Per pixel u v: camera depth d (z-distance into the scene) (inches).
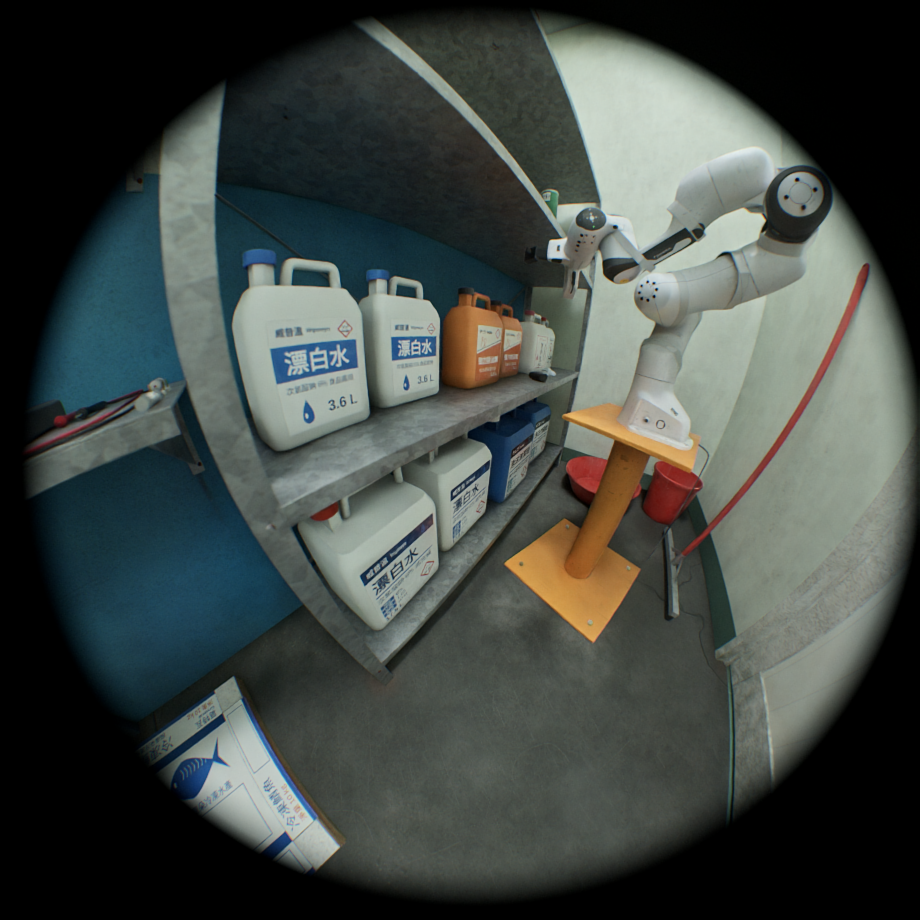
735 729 10.57
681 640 22.60
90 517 6.35
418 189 14.15
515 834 7.67
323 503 9.60
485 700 19.12
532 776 12.18
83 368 4.96
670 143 21.08
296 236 13.99
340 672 19.87
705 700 14.97
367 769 11.83
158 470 10.87
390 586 20.04
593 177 26.59
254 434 13.60
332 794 9.10
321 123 5.77
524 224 20.14
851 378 9.57
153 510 10.75
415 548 22.16
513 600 30.74
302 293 9.75
